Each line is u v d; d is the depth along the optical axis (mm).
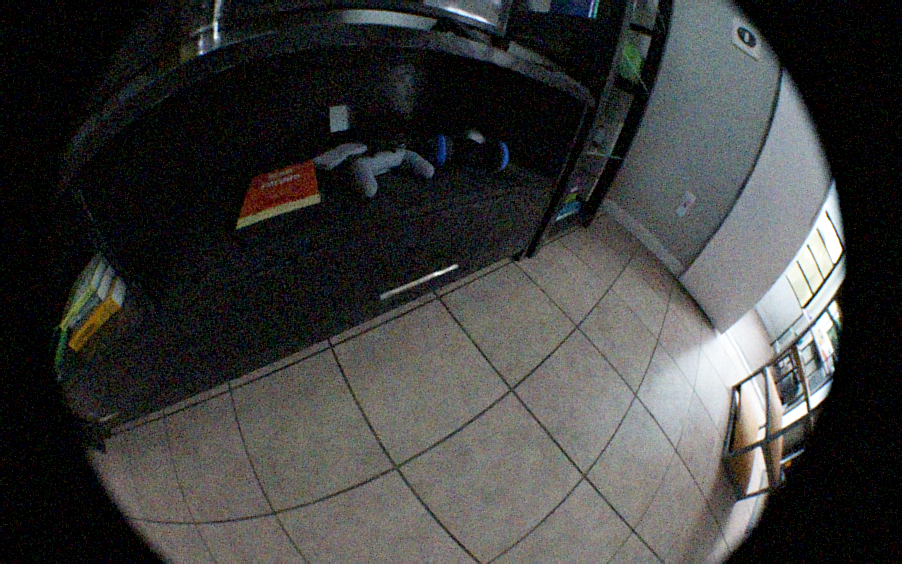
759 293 376
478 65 257
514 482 330
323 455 322
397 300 486
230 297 227
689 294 842
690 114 494
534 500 299
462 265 545
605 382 495
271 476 255
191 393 248
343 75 376
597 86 339
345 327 445
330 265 313
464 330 567
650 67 374
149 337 137
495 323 590
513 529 253
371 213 315
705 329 675
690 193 700
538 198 532
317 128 443
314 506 242
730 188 462
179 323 177
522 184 460
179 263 198
